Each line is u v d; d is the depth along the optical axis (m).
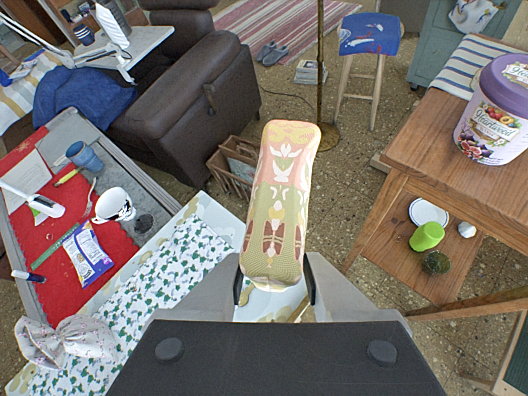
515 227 0.274
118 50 0.948
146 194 0.738
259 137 1.595
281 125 0.128
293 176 0.115
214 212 0.549
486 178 0.300
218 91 1.160
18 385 0.431
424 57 1.306
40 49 1.387
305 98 1.702
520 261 0.931
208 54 1.039
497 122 0.255
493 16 0.943
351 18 1.112
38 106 1.134
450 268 0.715
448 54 1.205
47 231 0.746
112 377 0.412
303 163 0.119
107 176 0.817
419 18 1.701
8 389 0.430
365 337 0.053
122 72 1.038
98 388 0.406
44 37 3.423
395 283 1.006
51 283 0.643
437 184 0.320
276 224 0.106
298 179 0.116
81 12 2.761
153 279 0.495
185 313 0.078
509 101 0.229
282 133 0.126
